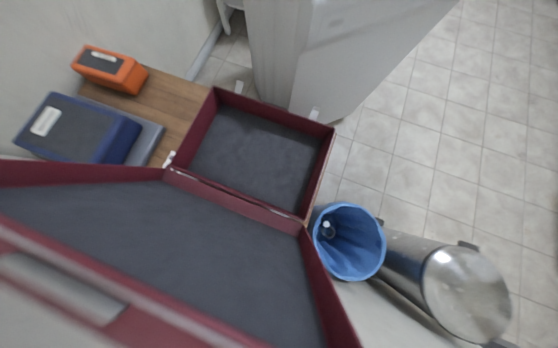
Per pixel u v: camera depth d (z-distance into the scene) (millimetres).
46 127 498
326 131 539
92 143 486
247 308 166
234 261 232
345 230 856
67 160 475
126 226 218
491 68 1295
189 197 418
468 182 1093
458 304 470
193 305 148
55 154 479
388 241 720
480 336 460
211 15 1221
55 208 200
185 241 234
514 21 1402
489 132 1173
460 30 1382
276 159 585
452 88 1256
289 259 299
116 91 662
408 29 513
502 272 971
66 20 581
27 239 113
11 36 493
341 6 320
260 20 609
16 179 210
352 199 1070
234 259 237
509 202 1062
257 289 196
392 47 571
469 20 1408
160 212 288
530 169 1111
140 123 597
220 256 231
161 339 103
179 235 243
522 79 1271
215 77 1286
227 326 104
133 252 180
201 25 1165
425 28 543
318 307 204
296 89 580
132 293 105
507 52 1329
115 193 293
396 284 629
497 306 466
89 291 103
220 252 240
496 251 997
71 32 602
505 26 1390
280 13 447
